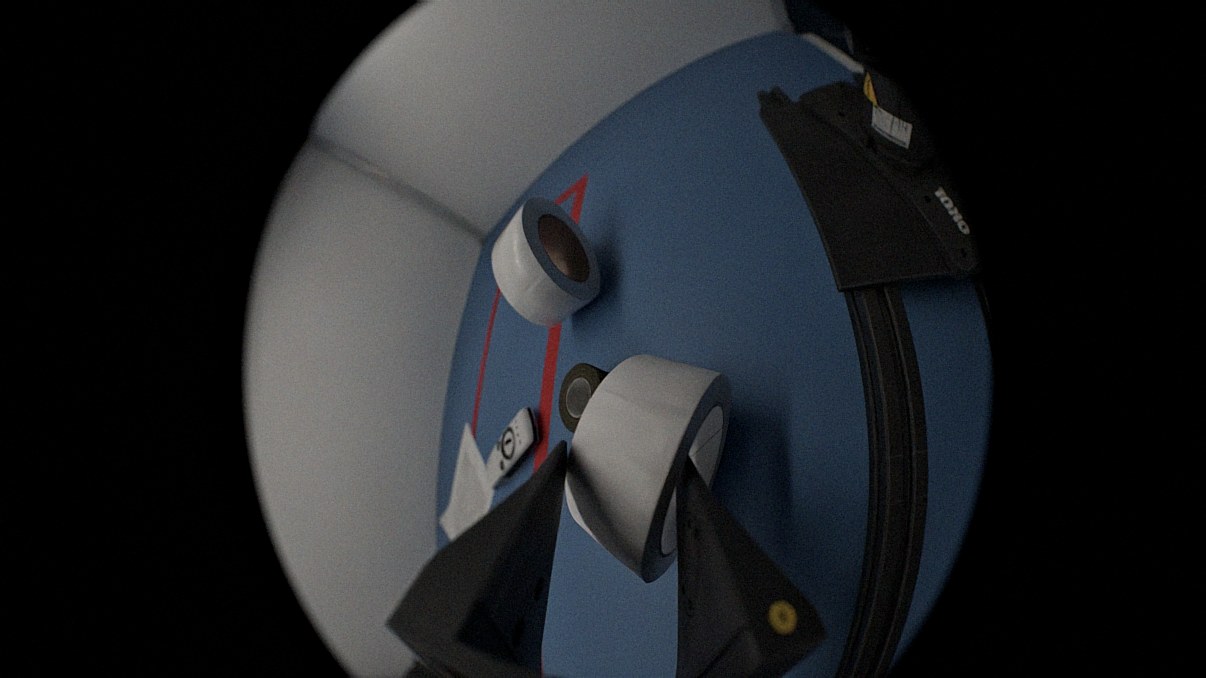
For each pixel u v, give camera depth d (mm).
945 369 65
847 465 104
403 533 457
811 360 132
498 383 397
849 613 73
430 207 591
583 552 210
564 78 335
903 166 58
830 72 122
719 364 174
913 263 68
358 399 414
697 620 55
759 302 162
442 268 648
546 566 76
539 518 71
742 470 147
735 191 191
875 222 85
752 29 193
